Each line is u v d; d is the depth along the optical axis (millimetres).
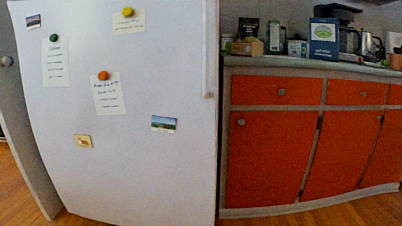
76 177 735
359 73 817
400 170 979
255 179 964
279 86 827
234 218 1048
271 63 779
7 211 883
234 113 864
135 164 698
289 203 1021
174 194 736
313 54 907
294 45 976
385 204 939
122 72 602
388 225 808
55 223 837
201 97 622
